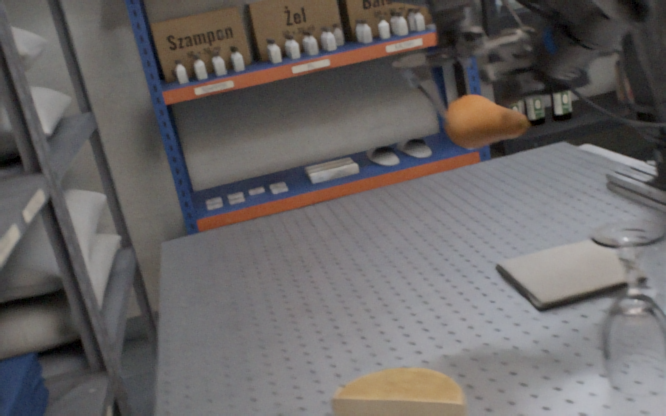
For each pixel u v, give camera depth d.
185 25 2.525
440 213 1.372
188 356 1.018
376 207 1.480
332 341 0.978
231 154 2.832
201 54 2.559
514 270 1.038
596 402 0.744
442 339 0.926
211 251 1.421
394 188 1.579
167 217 2.845
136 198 2.804
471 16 0.924
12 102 1.366
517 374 0.819
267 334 1.035
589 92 3.054
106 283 1.925
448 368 0.859
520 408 0.759
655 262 1.012
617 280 0.951
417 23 2.524
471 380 0.826
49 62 2.625
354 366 0.905
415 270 1.145
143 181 2.793
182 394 0.922
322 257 1.276
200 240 1.500
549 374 0.807
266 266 1.287
